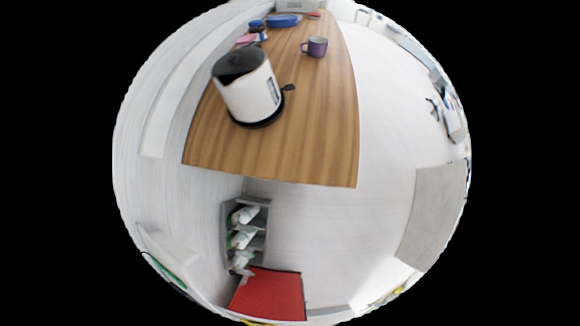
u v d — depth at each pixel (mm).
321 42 414
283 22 462
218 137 420
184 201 434
